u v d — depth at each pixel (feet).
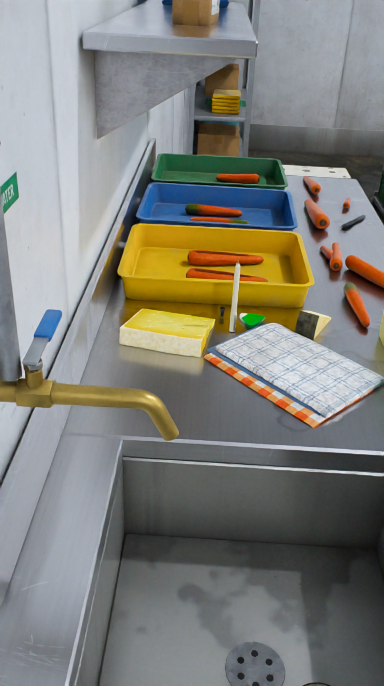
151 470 3.158
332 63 17.809
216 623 2.951
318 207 5.730
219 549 3.323
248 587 3.128
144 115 6.243
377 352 3.835
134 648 2.826
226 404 3.318
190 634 2.897
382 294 4.523
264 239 4.970
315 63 17.828
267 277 4.652
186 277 4.485
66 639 2.142
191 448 3.074
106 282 4.104
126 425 3.134
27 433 2.546
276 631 2.929
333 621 2.987
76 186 3.359
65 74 2.978
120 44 3.187
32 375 2.054
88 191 3.687
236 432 3.124
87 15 3.380
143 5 5.095
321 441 3.094
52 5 2.684
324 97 18.280
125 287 4.234
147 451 3.095
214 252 4.783
